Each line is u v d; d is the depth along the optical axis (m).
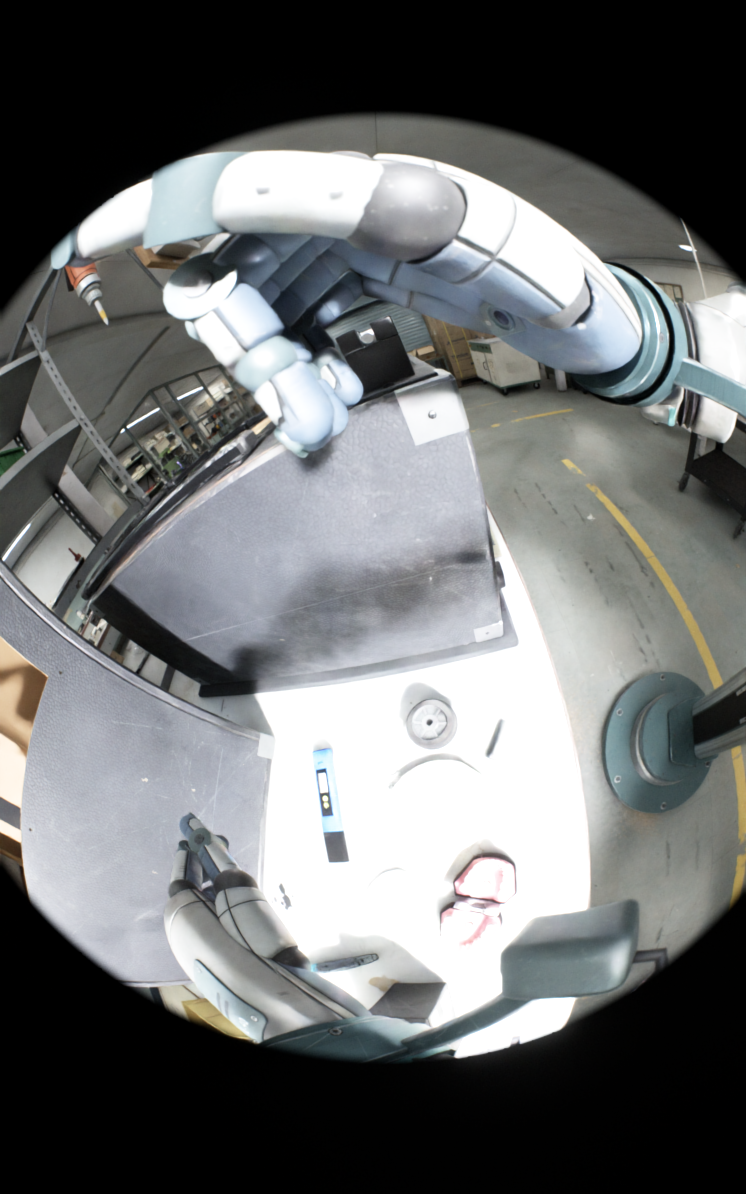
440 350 3.682
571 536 1.301
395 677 0.373
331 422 0.054
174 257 0.150
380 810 0.264
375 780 0.292
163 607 0.290
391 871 0.207
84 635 2.146
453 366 3.497
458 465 0.169
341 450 0.161
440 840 0.213
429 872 0.197
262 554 0.227
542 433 2.032
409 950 0.127
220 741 0.283
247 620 0.305
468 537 0.215
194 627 0.323
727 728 0.274
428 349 3.277
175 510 0.231
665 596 0.865
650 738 0.535
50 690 0.110
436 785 0.256
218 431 5.226
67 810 0.073
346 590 0.264
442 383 0.128
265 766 0.335
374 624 0.308
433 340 3.801
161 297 0.712
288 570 0.243
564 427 1.977
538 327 0.051
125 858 0.096
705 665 0.602
